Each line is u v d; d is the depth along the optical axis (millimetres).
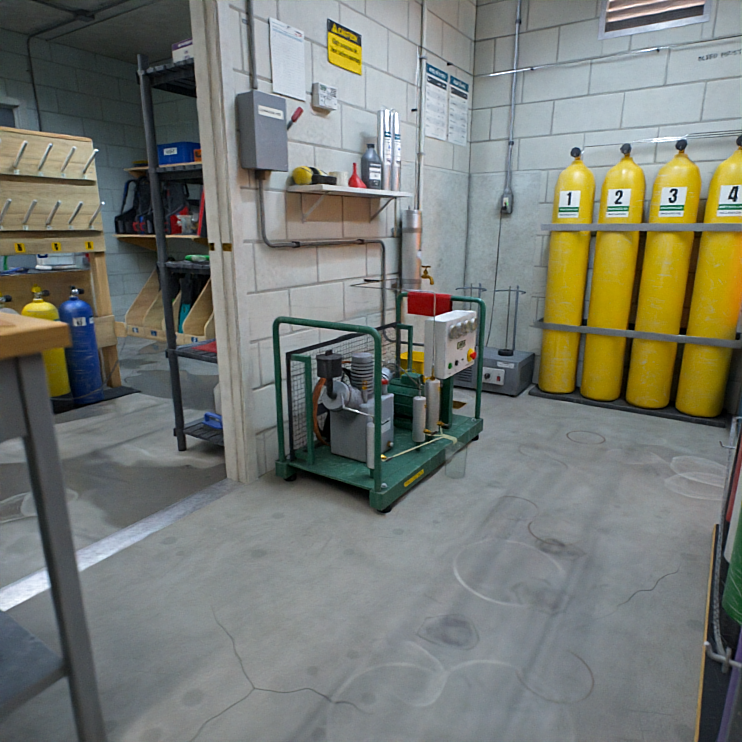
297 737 1178
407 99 2959
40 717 1227
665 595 1629
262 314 2267
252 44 1996
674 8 2977
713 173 2986
